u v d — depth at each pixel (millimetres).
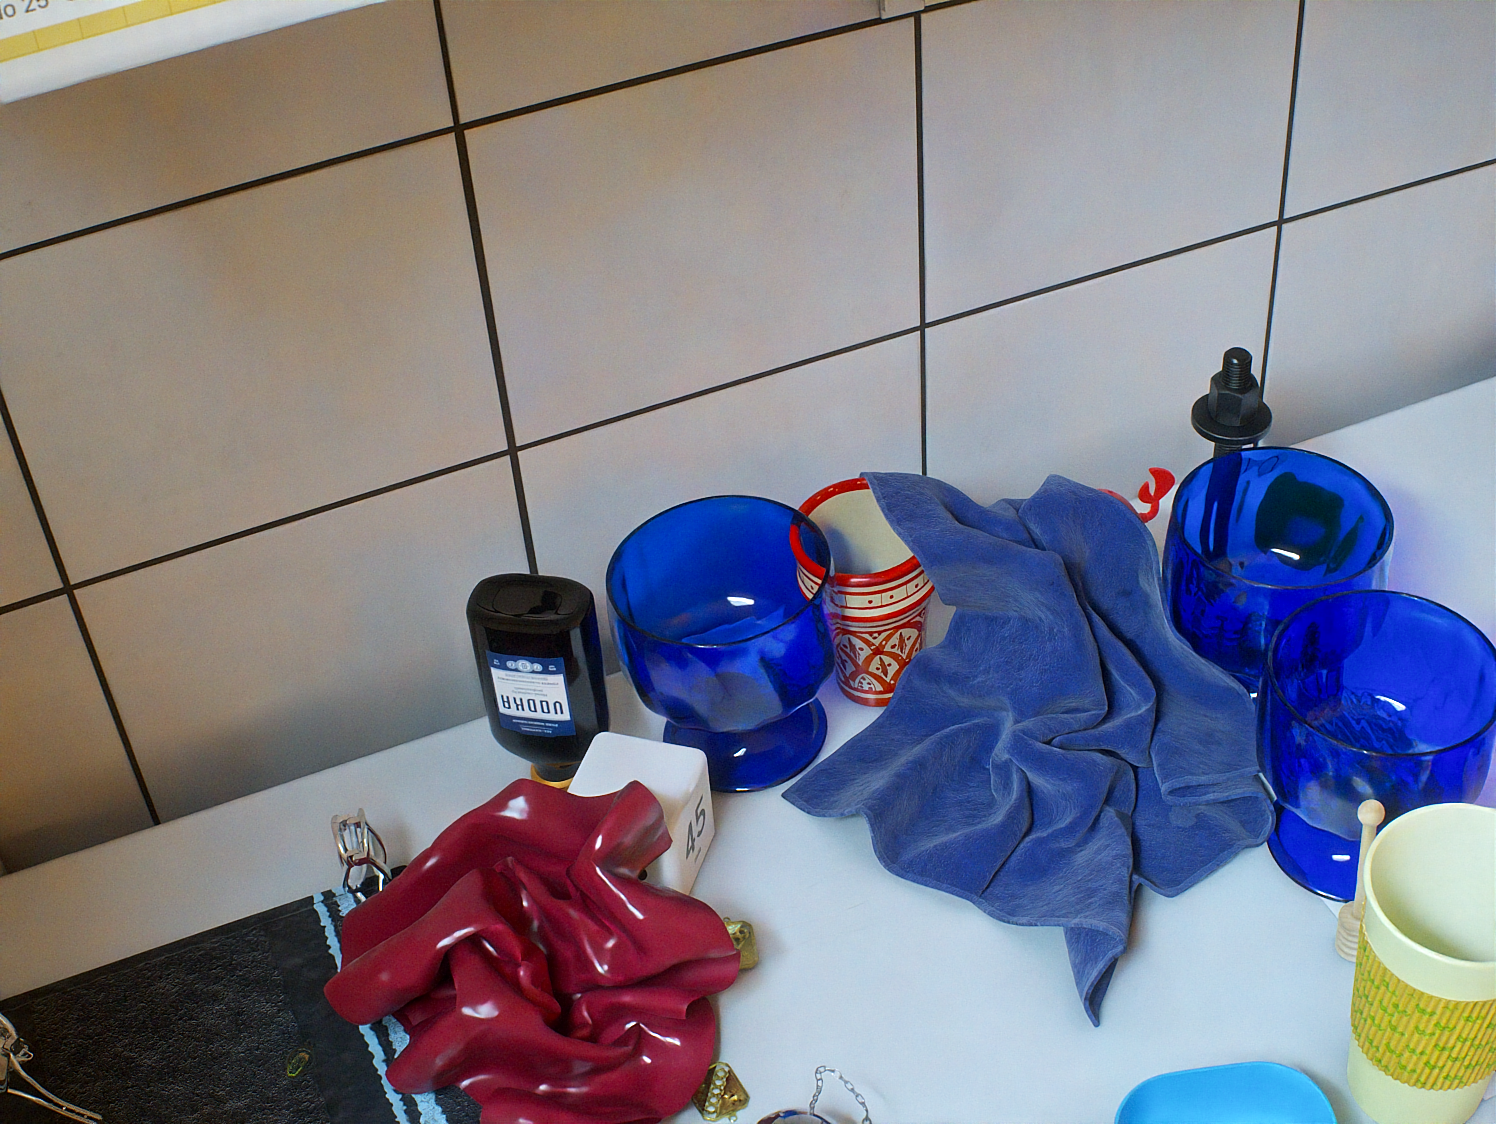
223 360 1004
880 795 1051
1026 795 1043
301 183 962
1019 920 1003
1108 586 1103
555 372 1088
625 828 949
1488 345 1380
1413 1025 840
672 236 1065
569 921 960
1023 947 1004
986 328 1189
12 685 1071
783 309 1123
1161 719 1078
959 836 1037
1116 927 960
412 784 1119
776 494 1204
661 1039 958
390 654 1162
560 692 1029
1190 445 1320
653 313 1090
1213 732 1081
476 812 990
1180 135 1158
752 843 1069
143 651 1092
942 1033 968
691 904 945
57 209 920
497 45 959
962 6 1047
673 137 1029
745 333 1123
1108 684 1095
